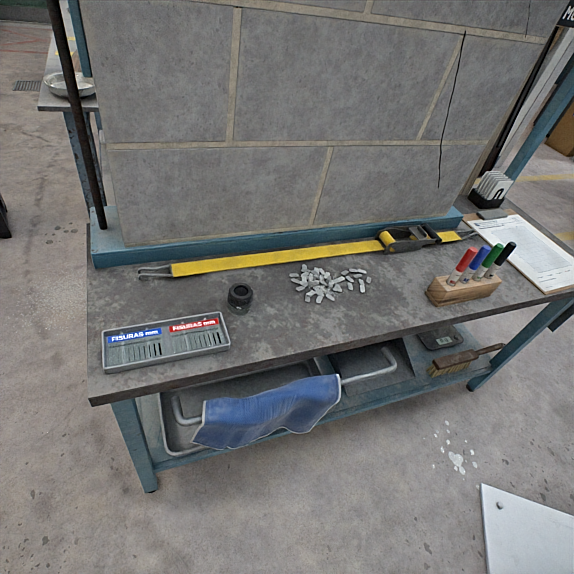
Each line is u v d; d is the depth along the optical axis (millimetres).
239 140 623
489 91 722
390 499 1079
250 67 545
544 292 865
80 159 903
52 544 889
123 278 703
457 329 1368
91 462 1027
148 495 993
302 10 514
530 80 2324
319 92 608
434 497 1101
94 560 881
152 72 507
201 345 612
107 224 744
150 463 843
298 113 623
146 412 980
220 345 610
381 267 843
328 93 615
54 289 1425
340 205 813
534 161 3144
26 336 1267
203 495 1013
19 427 1061
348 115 657
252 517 994
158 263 745
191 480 1035
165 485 1016
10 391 1129
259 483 1056
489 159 2626
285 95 593
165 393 1018
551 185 2844
